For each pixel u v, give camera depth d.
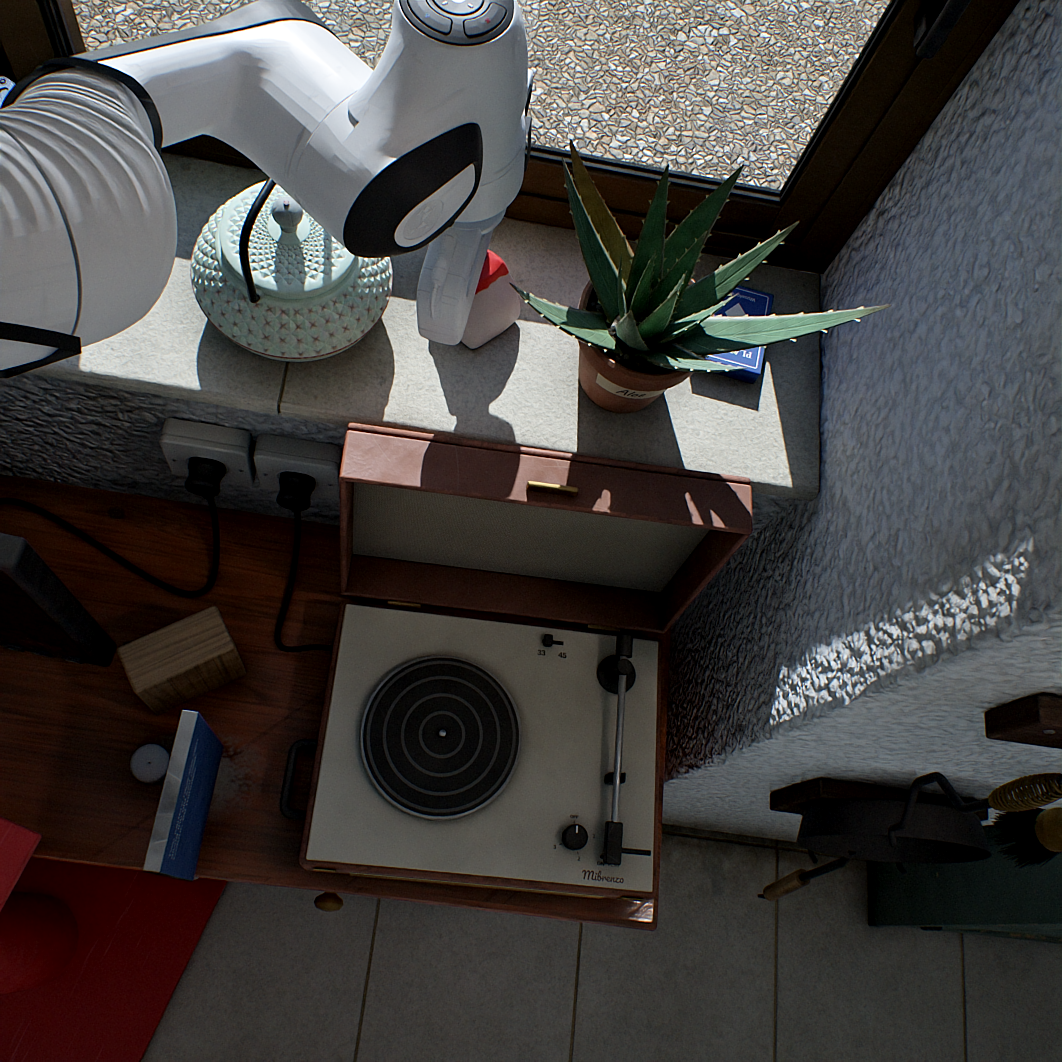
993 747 0.939
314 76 0.628
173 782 0.899
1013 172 0.720
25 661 1.105
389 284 0.926
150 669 1.001
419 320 0.817
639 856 1.046
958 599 0.709
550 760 1.067
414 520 1.028
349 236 0.644
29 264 0.431
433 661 1.074
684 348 0.875
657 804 1.073
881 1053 1.668
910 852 1.269
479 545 1.071
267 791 1.093
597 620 1.126
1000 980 1.736
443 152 0.632
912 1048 1.677
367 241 0.648
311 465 1.028
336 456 1.035
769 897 1.500
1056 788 0.789
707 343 0.879
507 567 1.119
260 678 1.133
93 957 1.546
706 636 1.263
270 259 0.854
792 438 0.983
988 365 0.717
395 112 0.613
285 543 1.193
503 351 0.973
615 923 1.098
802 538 1.000
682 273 0.859
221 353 0.930
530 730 1.075
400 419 0.932
